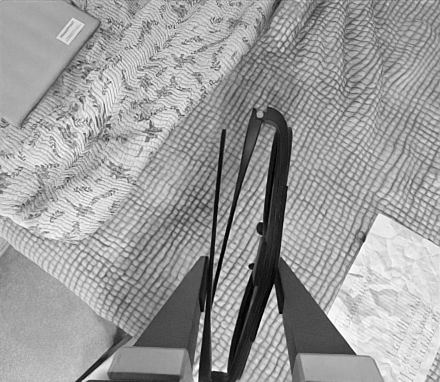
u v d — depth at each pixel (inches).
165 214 19.68
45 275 44.46
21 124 20.11
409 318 18.37
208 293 5.83
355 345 18.12
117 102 19.87
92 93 18.78
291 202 19.77
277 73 21.65
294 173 20.17
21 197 19.36
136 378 3.62
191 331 4.39
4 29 20.83
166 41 20.95
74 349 42.49
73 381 41.73
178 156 20.60
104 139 20.01
